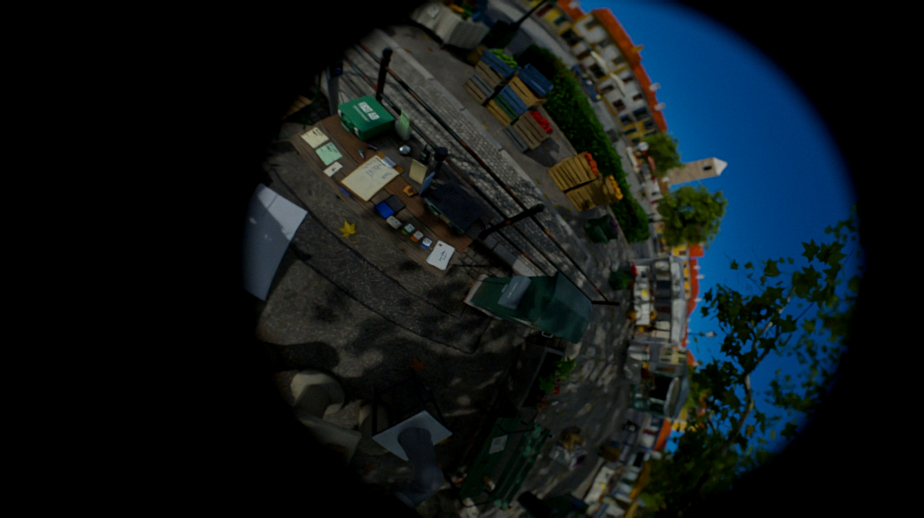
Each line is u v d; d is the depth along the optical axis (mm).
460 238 970
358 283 864
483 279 1702
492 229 1533
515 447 1203
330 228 684
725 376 967
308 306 490
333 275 699
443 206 808
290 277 392
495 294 1334
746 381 671
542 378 1596
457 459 912
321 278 614
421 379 1081
